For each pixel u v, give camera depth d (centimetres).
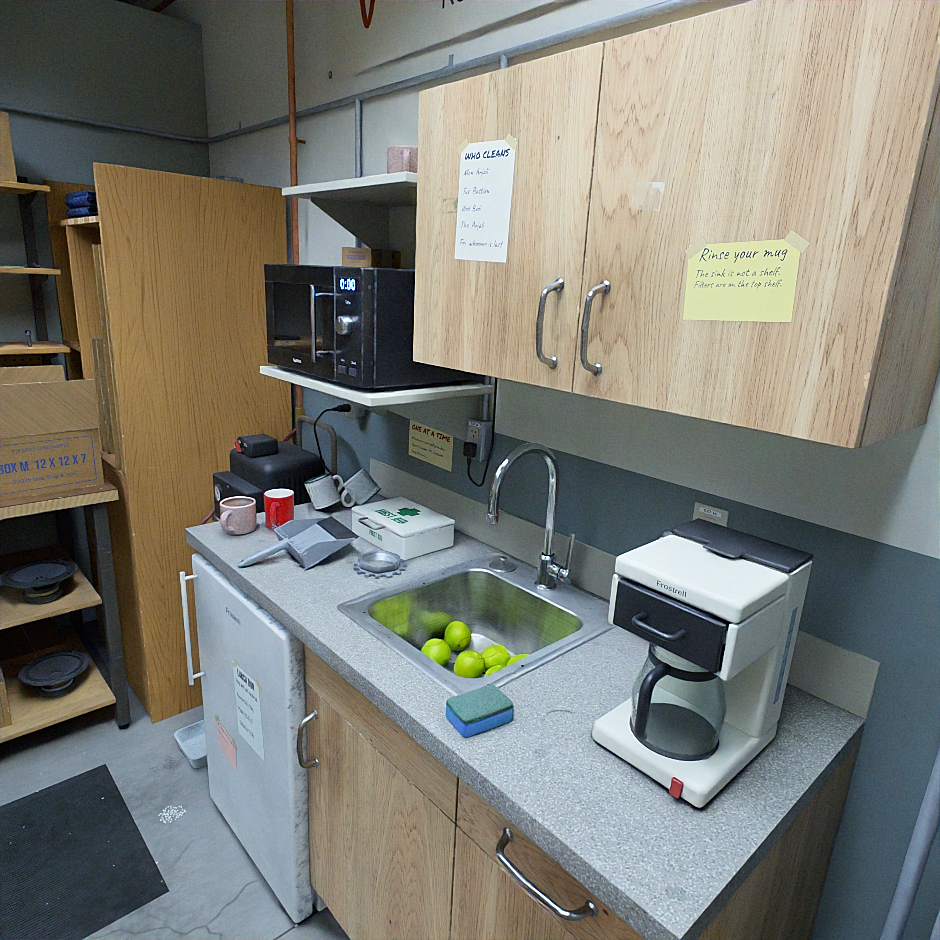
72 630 267.1
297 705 145.1
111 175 187.0
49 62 227.7
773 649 94.3
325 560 161.7
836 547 110.8
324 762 143.2
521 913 99.1
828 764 100.2
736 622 81.7
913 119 69.6
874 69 71.5
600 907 86.2
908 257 75.0
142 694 239.7
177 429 216.5
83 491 204.1
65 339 246.5
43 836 187.2
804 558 93.9
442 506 188.3
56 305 246.1
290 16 200.8
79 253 220.9
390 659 121.4
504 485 168.9
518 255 113.6
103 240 189.5
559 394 150.6
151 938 160.8
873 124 72.3
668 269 93.1
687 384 93.7
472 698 106.1
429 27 161.6
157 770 214.1
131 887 173.3
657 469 134.4
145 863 180.6
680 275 91.9
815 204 77.9
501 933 103.7
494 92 111.9
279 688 145.3
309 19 201.4
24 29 221.2
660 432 132.6
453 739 101.2
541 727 105.0
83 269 222.7
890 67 70.4
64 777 209.3
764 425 86.4
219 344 219.1
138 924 164.0
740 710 99.5
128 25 240.4
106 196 187.4
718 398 90.6
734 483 122.6
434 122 124.0
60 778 208.8
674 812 89.3
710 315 89.5
